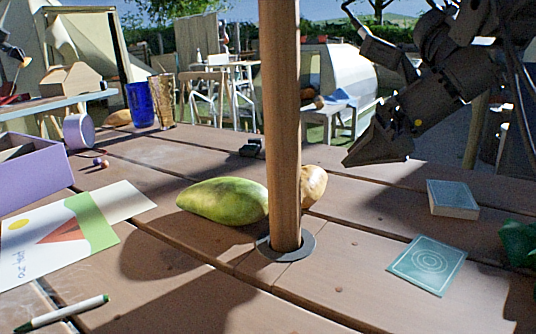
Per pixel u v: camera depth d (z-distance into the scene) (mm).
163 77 803
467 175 502
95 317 259
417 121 318
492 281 274
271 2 239
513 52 199
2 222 419
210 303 277
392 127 307
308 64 5501
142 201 470
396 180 499
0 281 297
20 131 3373
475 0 253
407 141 277
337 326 246
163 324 254
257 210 359
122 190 510
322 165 572
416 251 327
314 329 245
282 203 318
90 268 323
